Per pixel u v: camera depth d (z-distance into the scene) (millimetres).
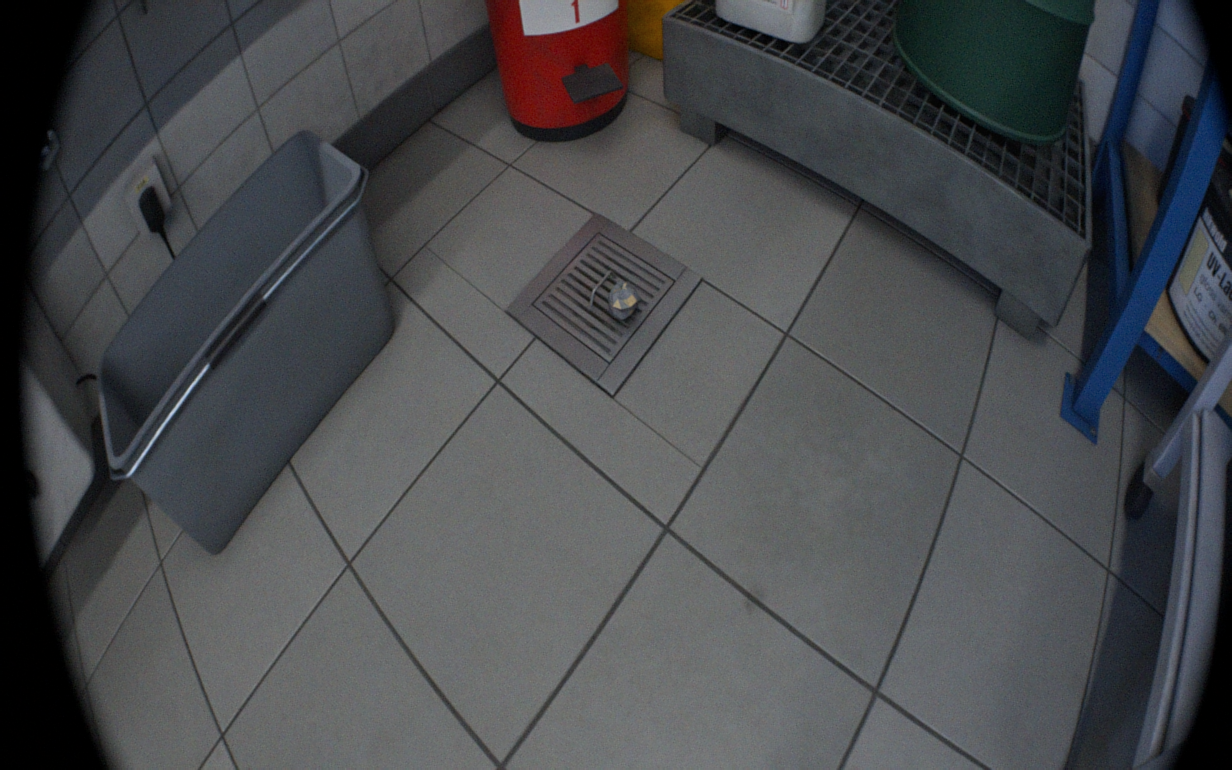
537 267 919
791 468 709
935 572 617
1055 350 777
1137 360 750
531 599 638
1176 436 491
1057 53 632
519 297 880
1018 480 666
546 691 581
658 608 627
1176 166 434
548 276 899
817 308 845
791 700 560
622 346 820
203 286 704
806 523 669
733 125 982
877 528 656
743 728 549
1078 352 771
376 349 834
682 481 710
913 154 771
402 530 687
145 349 629
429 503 707
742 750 536
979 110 751
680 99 1029
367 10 951
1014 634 557
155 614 595
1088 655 516
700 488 703
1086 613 547
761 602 624
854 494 683
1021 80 680
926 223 816
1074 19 586
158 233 724
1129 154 804
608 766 535
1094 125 934
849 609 607
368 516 698
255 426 663
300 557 664
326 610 626
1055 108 699
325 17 878
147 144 646
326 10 873
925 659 563
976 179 712
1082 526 613
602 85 937
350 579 650
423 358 834
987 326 811
